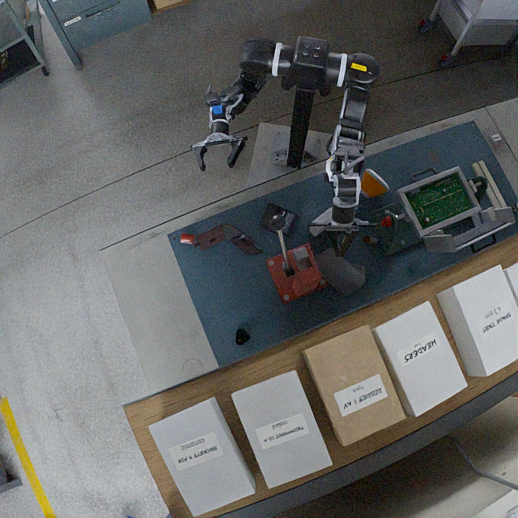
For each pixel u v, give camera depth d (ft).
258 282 4.509
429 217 4.181
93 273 7.530
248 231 4.618
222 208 4.678
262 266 4.543
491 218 3.927
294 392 2.602
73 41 7.537
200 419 2.521
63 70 8.453
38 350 7.236
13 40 6.797
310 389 2.844
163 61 8.450
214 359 4.359
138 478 6.813
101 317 7.373
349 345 2.614
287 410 2.580
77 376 7.157
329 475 2.728
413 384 2.660
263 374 2.863
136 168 7.938
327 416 2.784
